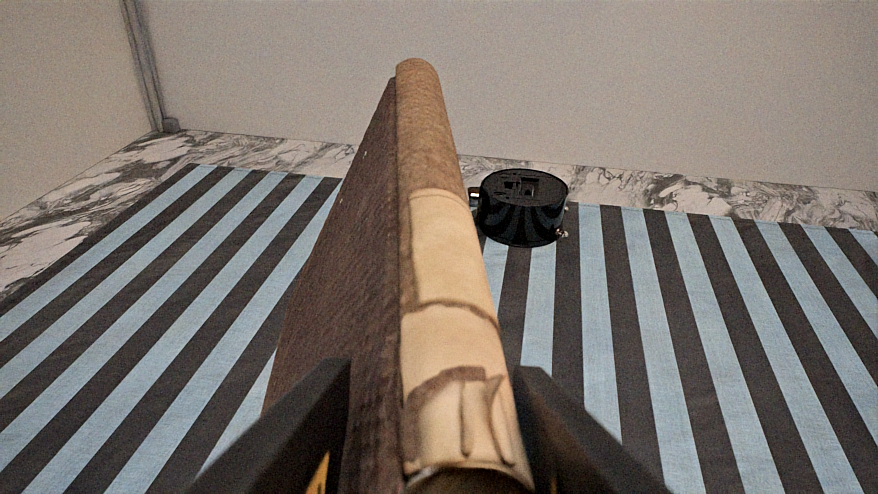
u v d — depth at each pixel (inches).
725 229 27.99
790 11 28.09
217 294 23.04
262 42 33.84
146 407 18.13
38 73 28.73
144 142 35.93
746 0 28.19
